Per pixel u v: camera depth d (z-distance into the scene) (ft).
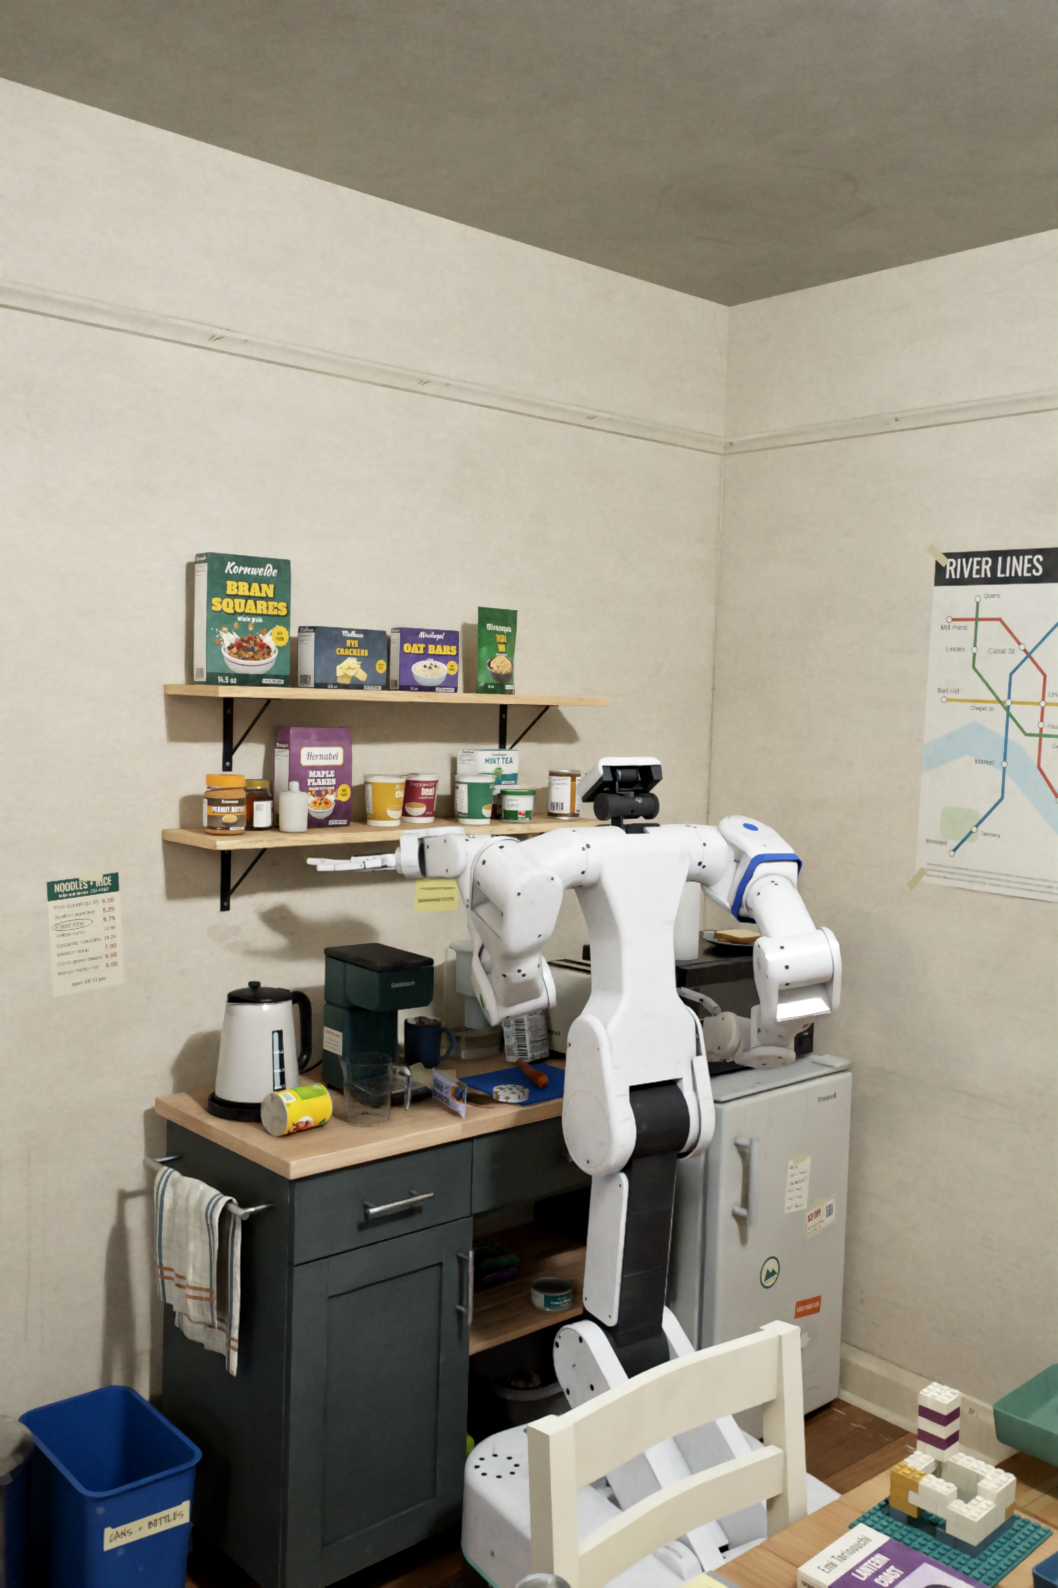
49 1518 8.210
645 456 11.781
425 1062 9.918
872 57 7.536
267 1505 8.301
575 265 11.116
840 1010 11.638
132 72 8.009
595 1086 7.783
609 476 11.526
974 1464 5.607
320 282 9.618
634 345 11.602
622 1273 7.943
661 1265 8.089
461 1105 8.791
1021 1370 10.543
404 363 10.118
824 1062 11.092
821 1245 11.028
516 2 7.052
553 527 11.167
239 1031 8.663
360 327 9.853
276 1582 8.246
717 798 12.547
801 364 11.767
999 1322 10.663
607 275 11.348
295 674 9.711
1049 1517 9.029
